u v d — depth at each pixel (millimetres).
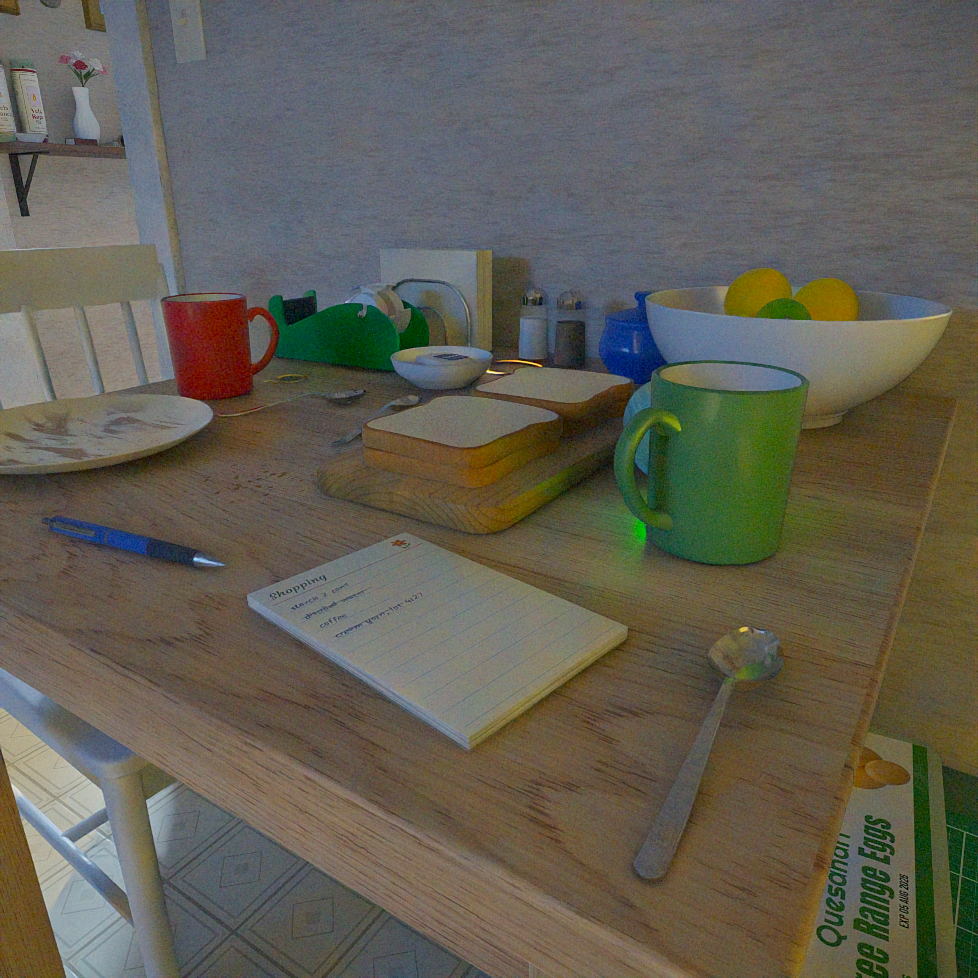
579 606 347
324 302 1186
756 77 764
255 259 1242
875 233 748
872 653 322
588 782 251
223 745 284
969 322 727
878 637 334
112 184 2280
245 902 1070
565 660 306
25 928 729
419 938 1016
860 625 344
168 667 315
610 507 478
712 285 849
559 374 643
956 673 829
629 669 312
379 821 242
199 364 723
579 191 902
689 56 793
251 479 529
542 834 231
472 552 417
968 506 774
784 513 402
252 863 1133
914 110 701
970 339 730
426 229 1039
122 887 1094
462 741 266
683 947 196
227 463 562
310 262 1177
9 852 700
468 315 919
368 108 1033
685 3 780
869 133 726
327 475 491
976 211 698
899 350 562
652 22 802
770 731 275
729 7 759
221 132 1199
